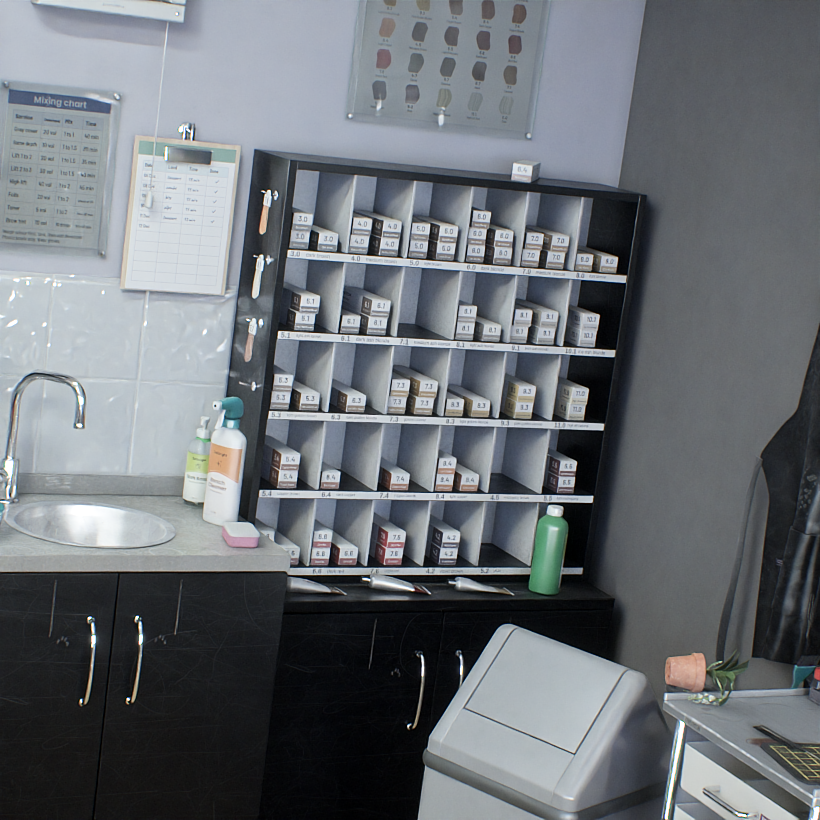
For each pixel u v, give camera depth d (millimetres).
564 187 4273
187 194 4096
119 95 3998
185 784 3922
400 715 4257
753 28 4122
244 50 4102
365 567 4273
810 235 3933
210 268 4155
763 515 4042
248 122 4141
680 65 4355
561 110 4456
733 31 4184
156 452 4216
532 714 3662
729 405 4156
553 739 3610
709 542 4205
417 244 4174
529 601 4332
